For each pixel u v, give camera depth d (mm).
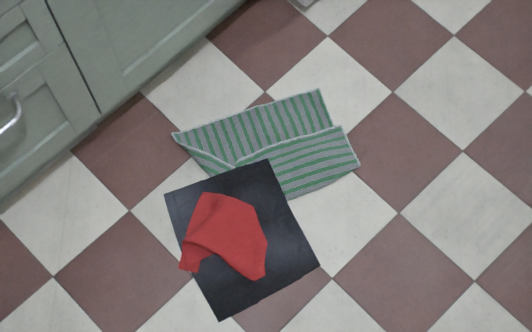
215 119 1694
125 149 1672
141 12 1390
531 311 1538
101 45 1355
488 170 1643
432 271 1568
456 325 1530
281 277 1564
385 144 1668
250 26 1776
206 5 1537
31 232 1609
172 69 1739
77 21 1256
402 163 1652
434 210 1613
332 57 1744
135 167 1657
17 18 1147
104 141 1679
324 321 1535
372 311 1541
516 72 1723
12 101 1261
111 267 1580
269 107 1699
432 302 1546
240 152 1663
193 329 1533
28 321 1545
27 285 1571
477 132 1674
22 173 1469
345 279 1564
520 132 1673
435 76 1723
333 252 1584
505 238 1590
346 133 1678
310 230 1602
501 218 1605
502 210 1611
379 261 1576
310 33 1767
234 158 1658
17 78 1249
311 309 1544
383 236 1595
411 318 1535
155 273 1574
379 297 1550
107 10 1310
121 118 1698
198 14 1531
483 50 1744
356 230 1600
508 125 1679
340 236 1596
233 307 1543
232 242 1579
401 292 1553
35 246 1598
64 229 1610
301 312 1542
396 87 1716
